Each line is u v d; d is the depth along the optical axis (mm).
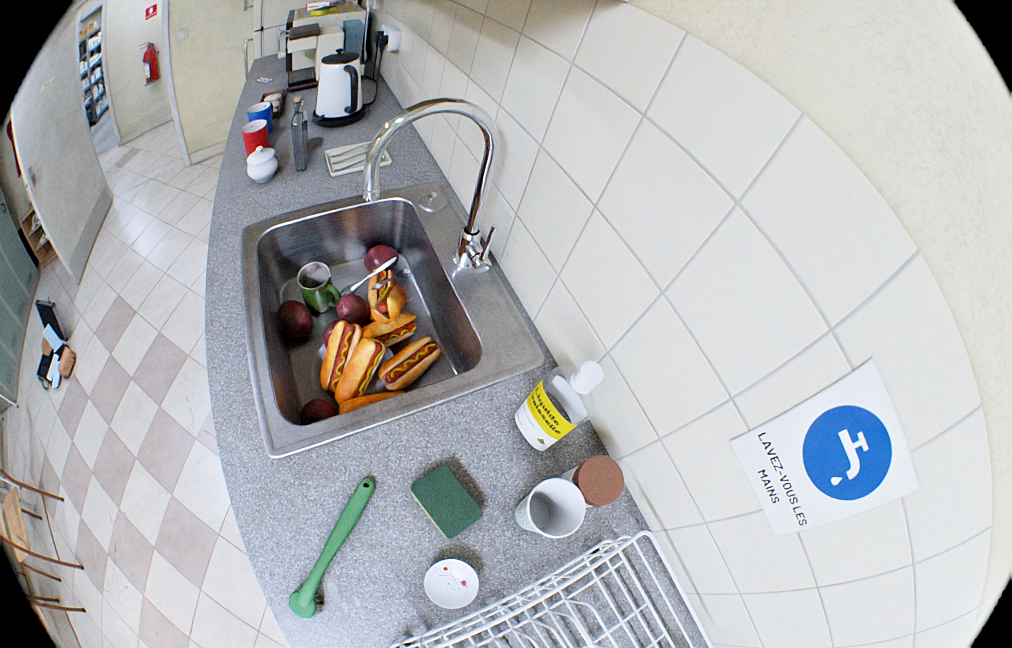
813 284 247
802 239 245
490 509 514
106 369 1014
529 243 642
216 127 1771
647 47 300
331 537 408
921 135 102
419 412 565
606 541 502
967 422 102
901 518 163
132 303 1238
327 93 818
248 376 507
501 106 578
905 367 171
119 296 1215
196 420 1141
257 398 492
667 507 501
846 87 148
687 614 470
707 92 270
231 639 716
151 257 1406
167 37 854
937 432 136
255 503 413
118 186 1540
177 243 1510
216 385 479
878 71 110
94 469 753
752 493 352
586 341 581
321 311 781
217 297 554
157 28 1067
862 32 99
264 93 930
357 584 402
